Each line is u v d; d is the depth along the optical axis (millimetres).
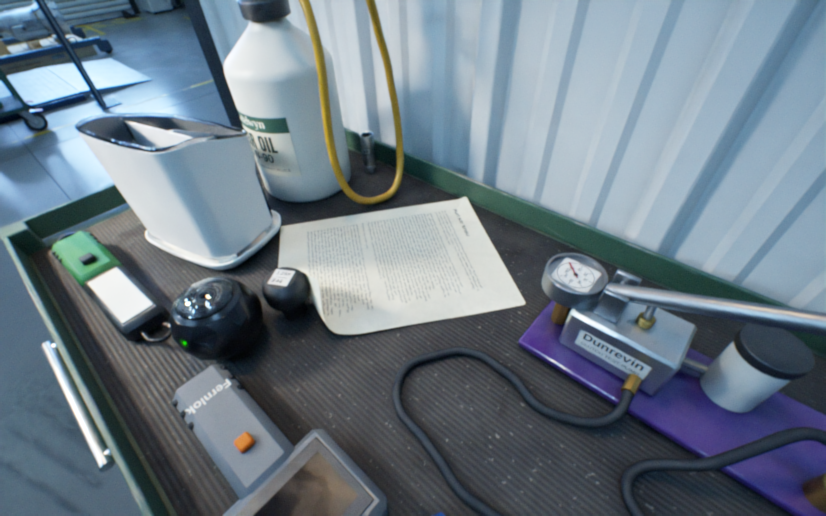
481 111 538
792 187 366
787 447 296
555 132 501
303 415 342
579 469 301
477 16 488
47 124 2994
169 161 367
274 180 558
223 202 428
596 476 297
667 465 284
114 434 307
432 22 531
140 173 392
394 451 316
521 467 304
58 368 449
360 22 606
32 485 1127
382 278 460
